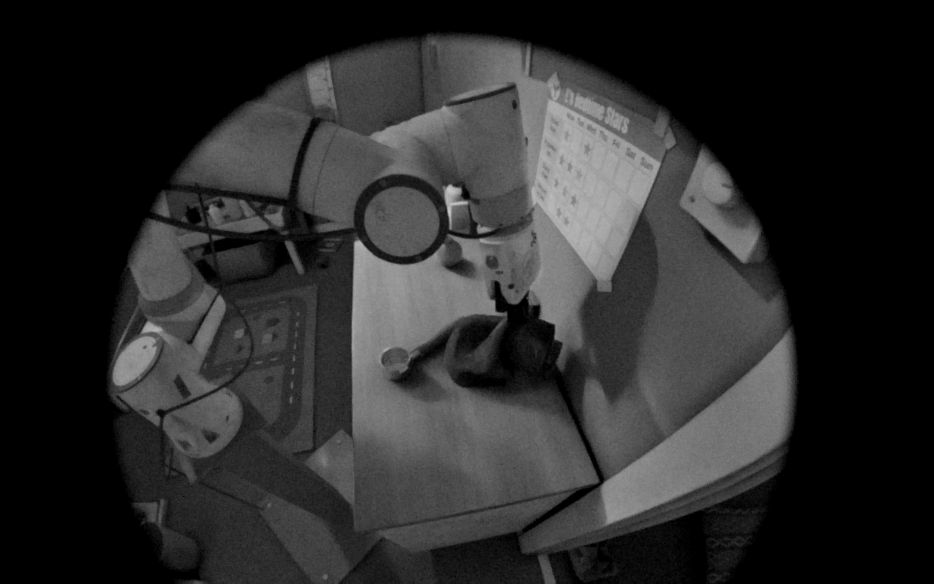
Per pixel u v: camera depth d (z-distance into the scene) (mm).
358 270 790
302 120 196
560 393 567
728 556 906
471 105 260
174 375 418
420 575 1046
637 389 379
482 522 666
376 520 445
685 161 237
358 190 224
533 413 544
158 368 388
